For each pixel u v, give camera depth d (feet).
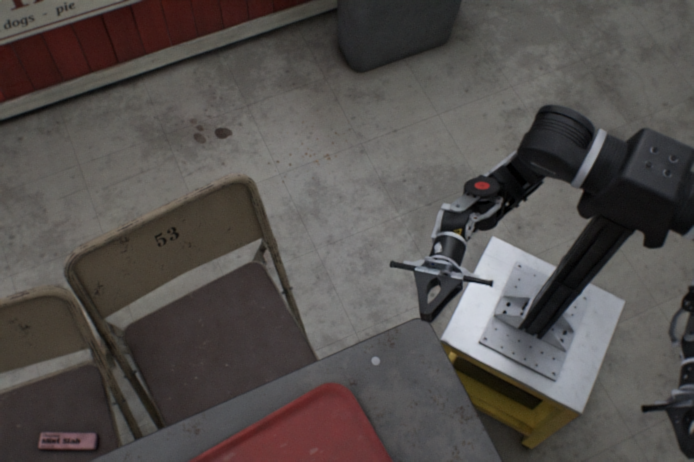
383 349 5.045
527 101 8.951
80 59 8.279
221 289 6.172
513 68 9.163
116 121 8.669
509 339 5.983
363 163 8.510
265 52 9.169
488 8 9.575
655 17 9.584
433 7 8.483
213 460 4.684
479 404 6.889
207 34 8.807
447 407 4.885
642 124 8.849
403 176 8.449
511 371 5.902
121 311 7.657
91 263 5.256
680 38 9.443
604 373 7.507
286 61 9.117
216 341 5.976
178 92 8.872
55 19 7.643
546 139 3.967
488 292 6.191
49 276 7.804
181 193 8.277
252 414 4.831
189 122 8.690
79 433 5.577
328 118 8.767
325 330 7.626
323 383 4.932
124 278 5.468
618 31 9.466
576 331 6.028
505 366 5.918
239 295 6.153
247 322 6.053
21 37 7.653
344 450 4.736
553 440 7.202
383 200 8.307
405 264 4.270
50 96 8.502
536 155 4.012
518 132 8.752
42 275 7.807
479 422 4.848
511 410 6.828
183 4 8.248
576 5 9.637
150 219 5.232
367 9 7.996
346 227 8.147
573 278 4.976
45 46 7.910
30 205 8.162
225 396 5.785
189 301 6.119
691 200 3.829
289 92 8.915
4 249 7.925
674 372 7.531
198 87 8.912
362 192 8.344
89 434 5.574
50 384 5.790
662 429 7.277
